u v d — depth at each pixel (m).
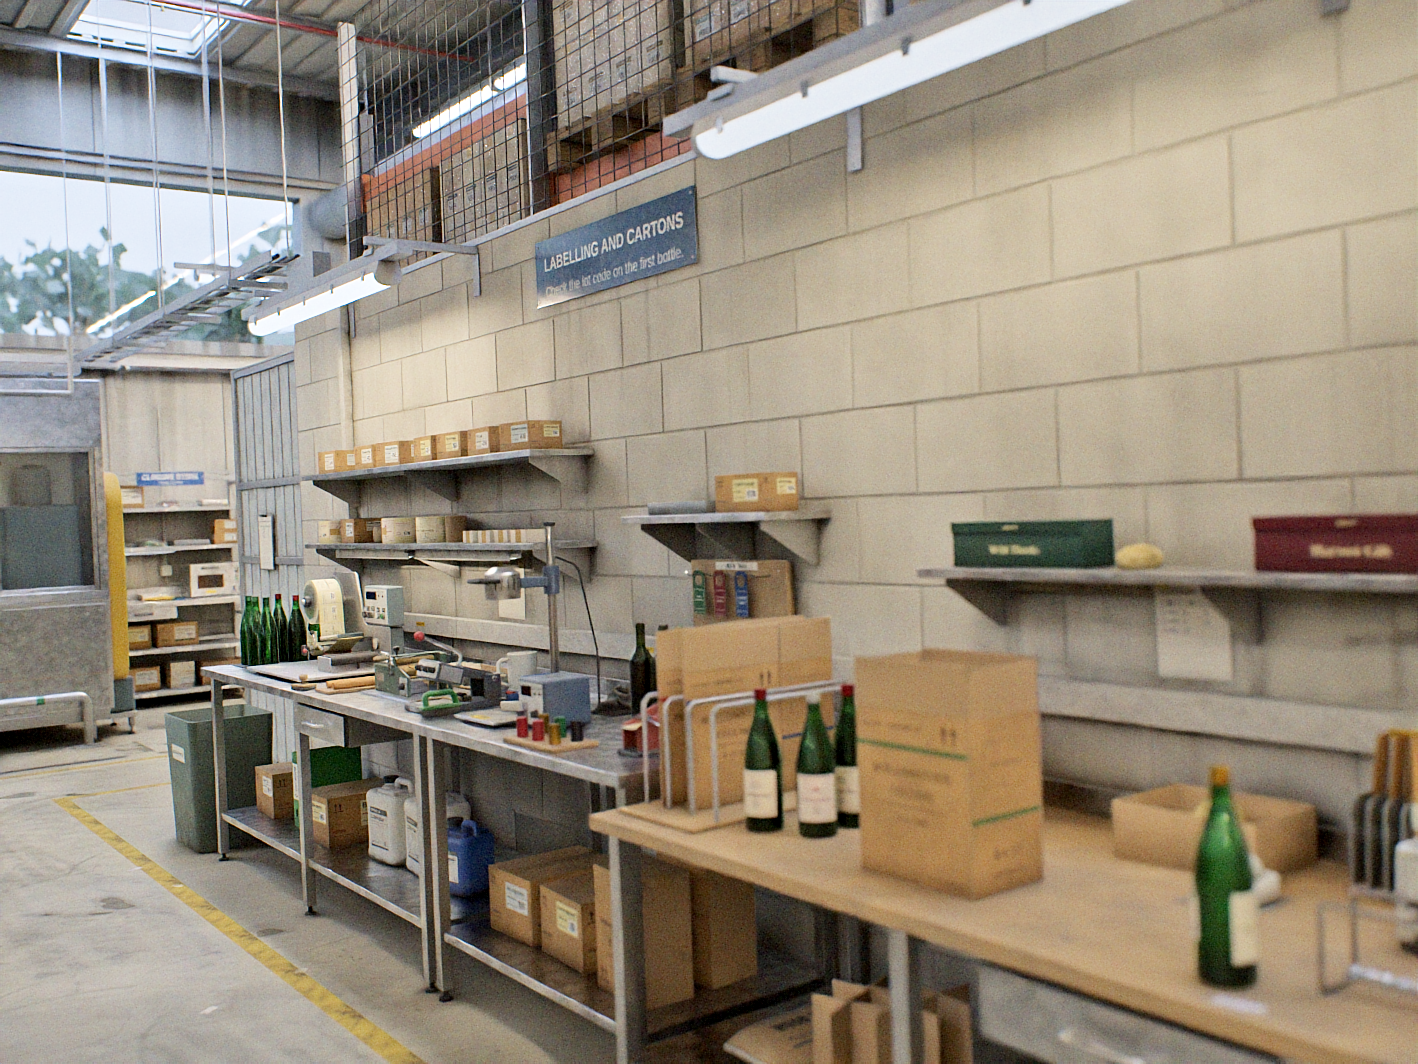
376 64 11.706
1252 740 2.666
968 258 3.214
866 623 3.556
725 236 3.978
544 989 3.633
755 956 3.647
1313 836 2.496
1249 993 1.871
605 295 4.525
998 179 3.129
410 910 4.378
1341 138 2.470
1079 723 3.007
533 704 3.899
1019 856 2.423
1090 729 2.983
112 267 11.036
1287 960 1.995
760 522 3.569
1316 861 2.502
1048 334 3.031
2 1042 3.946
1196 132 2.709
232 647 12.080
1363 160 2.439
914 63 2.705
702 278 4.079
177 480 11.401
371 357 6.160
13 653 9.125
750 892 3.638
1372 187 2.427
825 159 3.609
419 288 5.711
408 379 5.841
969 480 3.241
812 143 3.648
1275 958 2.006
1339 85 2.471
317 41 11.187
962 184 3.219
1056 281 3.011
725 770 3.119
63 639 9.314
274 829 5.615
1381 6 2.401
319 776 5.669
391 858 4.933
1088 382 2.953
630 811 3.101
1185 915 2.225
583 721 3.928
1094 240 2.919
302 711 4.954
